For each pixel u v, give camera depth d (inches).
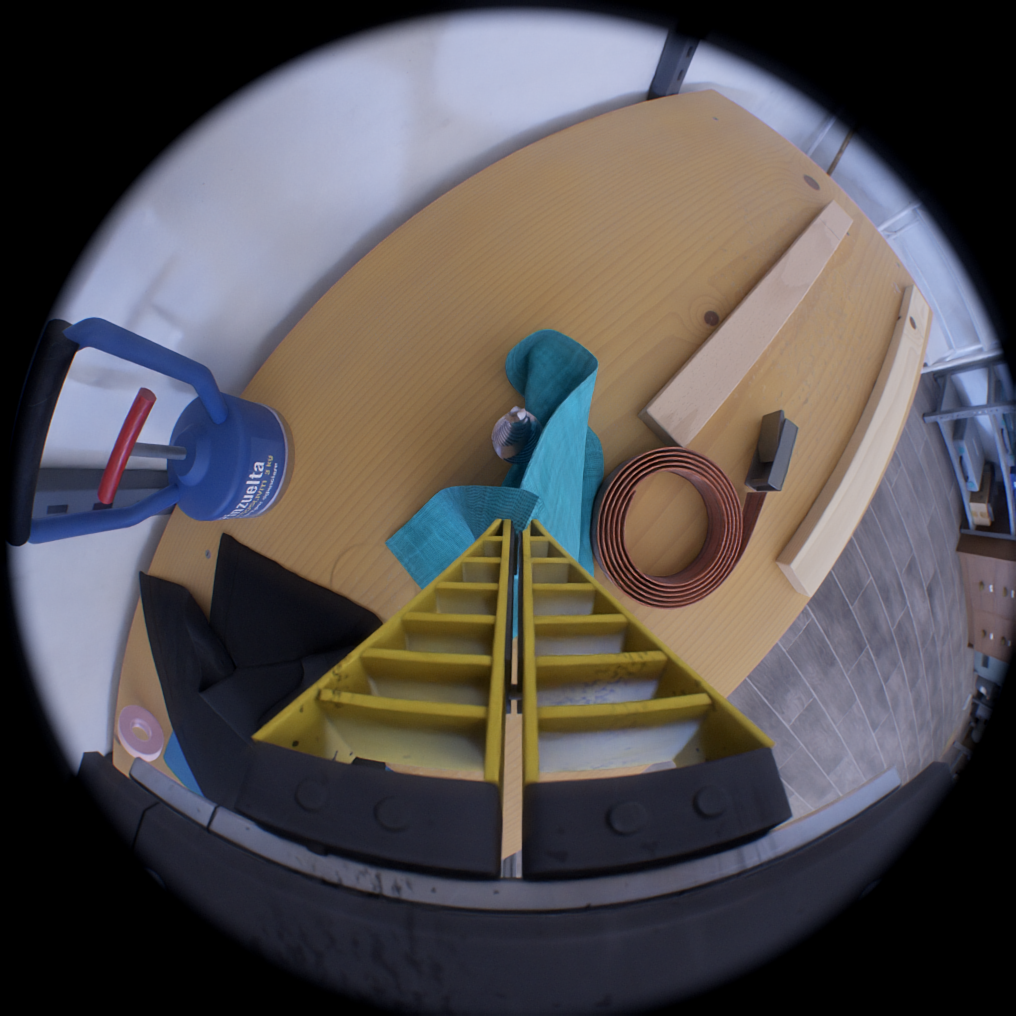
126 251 3.05
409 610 2.74
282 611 9.87
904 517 42.63
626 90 8.40
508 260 9.33
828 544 9.02
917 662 44.55
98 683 9.48
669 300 9.38
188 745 10.22
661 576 9.83
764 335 8.65
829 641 43.94
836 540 9.01
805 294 9.25
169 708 10.17
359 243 9.73
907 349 8.49
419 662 2.28
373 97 4.50
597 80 7.27
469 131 7.81
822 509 9.12
